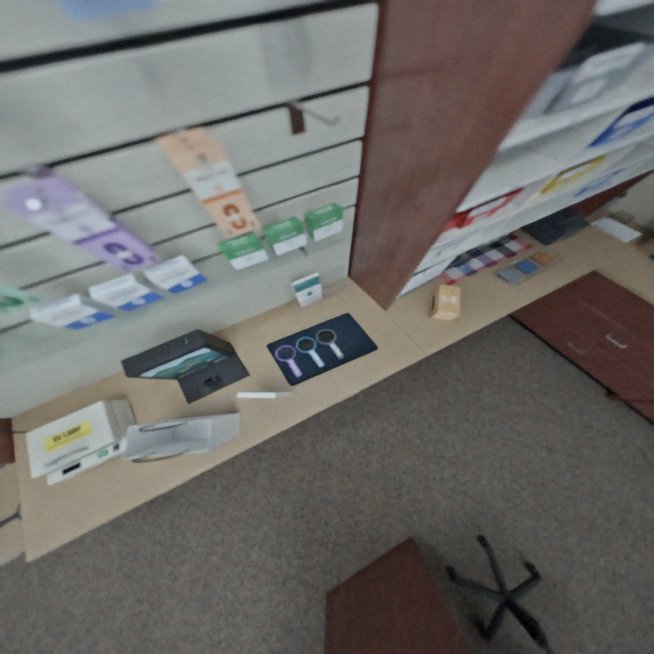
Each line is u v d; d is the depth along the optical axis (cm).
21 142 23.0
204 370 73.1
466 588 111.8
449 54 24.1
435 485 130.6
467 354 164.4
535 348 164.7
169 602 113.0
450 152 30.2
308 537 122.3
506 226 61.6
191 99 25.8
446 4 22.0
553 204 63.7
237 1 21.3
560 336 145.7
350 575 115.2
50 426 59.8
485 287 85.0
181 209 36.4
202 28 22.3
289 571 116.6
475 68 23.2
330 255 69.1
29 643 108.5
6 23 17.5
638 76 29.7
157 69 22.8
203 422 67.0
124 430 62.3
